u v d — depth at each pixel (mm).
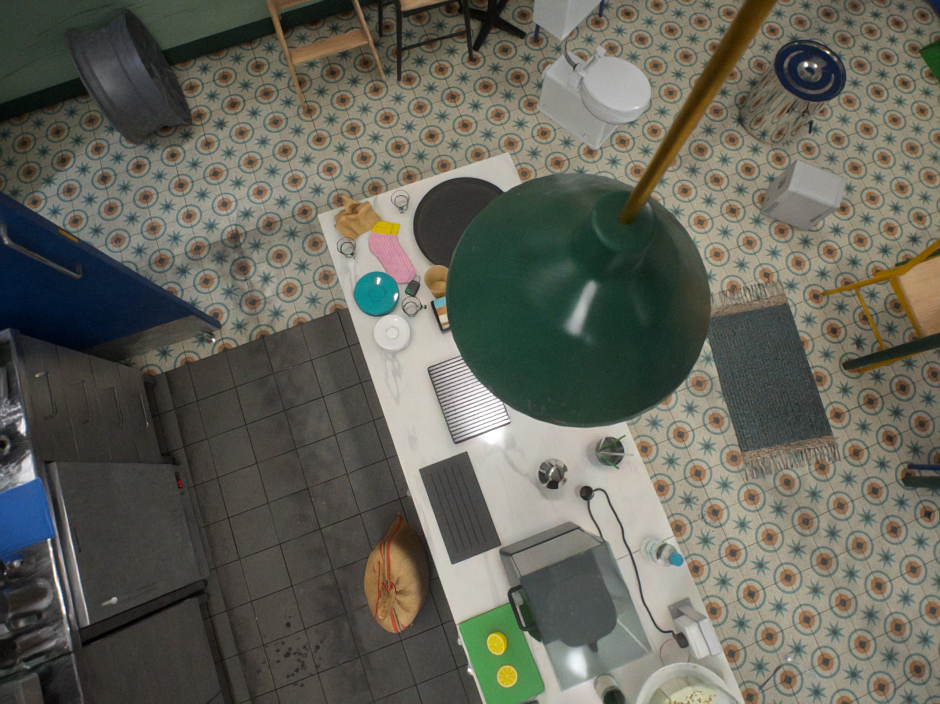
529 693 1451
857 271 2732
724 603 2374
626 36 3036
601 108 2534
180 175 2814
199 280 2685
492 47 3008
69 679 1472
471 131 2886
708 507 2465
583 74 2532
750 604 2373
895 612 2368
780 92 2579
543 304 458
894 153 2889
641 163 2854
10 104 2802
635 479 1593
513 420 1628
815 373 2610
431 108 2916
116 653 1663
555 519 1565
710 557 2417
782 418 2557
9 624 1378
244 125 2883
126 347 2450
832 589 2389
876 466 2513
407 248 1748
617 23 3055
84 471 1773
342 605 2357
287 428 2526
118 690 1613
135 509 1969
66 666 1480
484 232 530
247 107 2908
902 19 3094
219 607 2349
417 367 1661
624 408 513
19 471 1597
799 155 2878
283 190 2799
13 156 2833
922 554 2425
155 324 2329
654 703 1340
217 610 2346
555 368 483
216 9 2757
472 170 1812
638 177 2836
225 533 2419
